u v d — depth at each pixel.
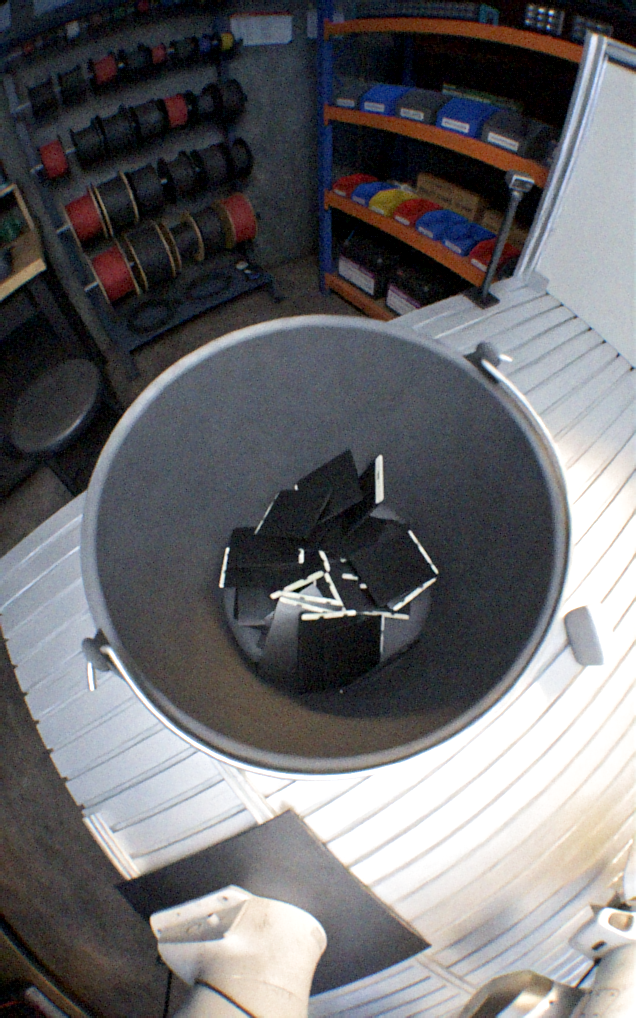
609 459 0.545
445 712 0.178
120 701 0.386
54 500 1.346
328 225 1.431
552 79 0.560
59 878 0.706
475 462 0.291
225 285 1.579
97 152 0.692
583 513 0.491
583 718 0.378
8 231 0.721
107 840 0.290
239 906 0.254
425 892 0.294
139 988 0.461
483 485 0.291
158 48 0.419
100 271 1.108
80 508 0.486
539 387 0.600
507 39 0.277
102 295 1.420
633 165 0.317
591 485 0.510
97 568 0.187
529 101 0.737
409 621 0.427
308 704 0.303
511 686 0.159
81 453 1.436
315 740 0.187
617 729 0.367
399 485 0.416
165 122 0.750
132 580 0.226
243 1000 0.104
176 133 0.937
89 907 0.667
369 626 0.372
